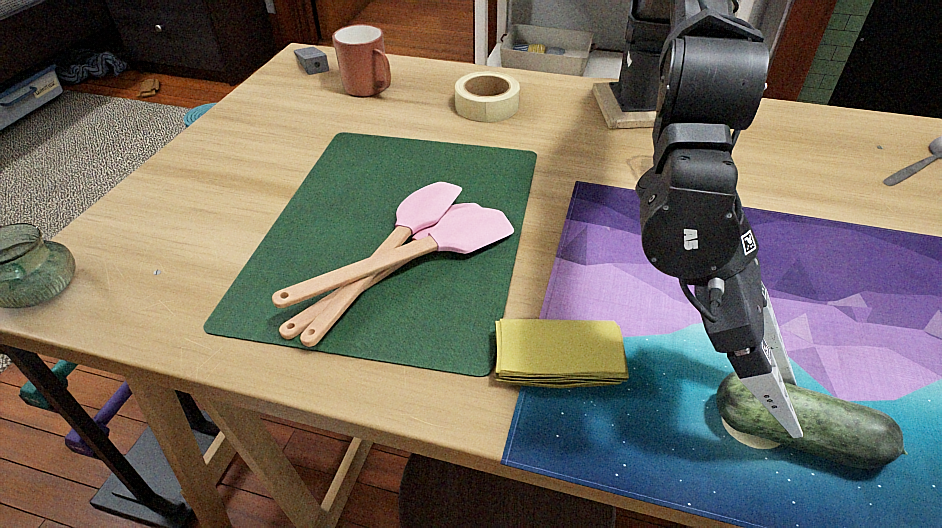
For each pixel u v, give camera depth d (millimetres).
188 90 2588
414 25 3099
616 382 549
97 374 1479
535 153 850
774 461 501
